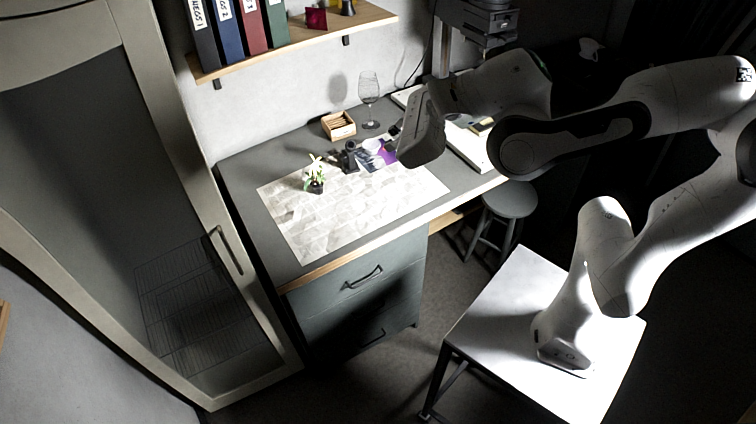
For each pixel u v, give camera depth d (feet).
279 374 5.421
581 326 2.503
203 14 2.857
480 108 2.029
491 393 5.531
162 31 3.339
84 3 1.547
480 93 1.983
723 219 1.582
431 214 4.079
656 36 6.090
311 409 5.522
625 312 1.861
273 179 4.486
